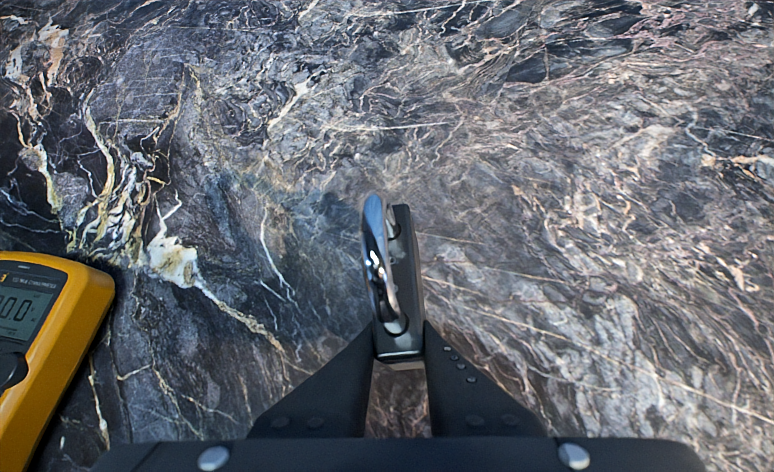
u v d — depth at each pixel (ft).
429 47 1.005
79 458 0.694
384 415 0.651
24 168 1.035
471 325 0.693
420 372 0.672
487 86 0.921
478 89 0.921
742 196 0.720
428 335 0.549
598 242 0.723
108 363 0.764
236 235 0.847
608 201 0.754
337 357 0.474
